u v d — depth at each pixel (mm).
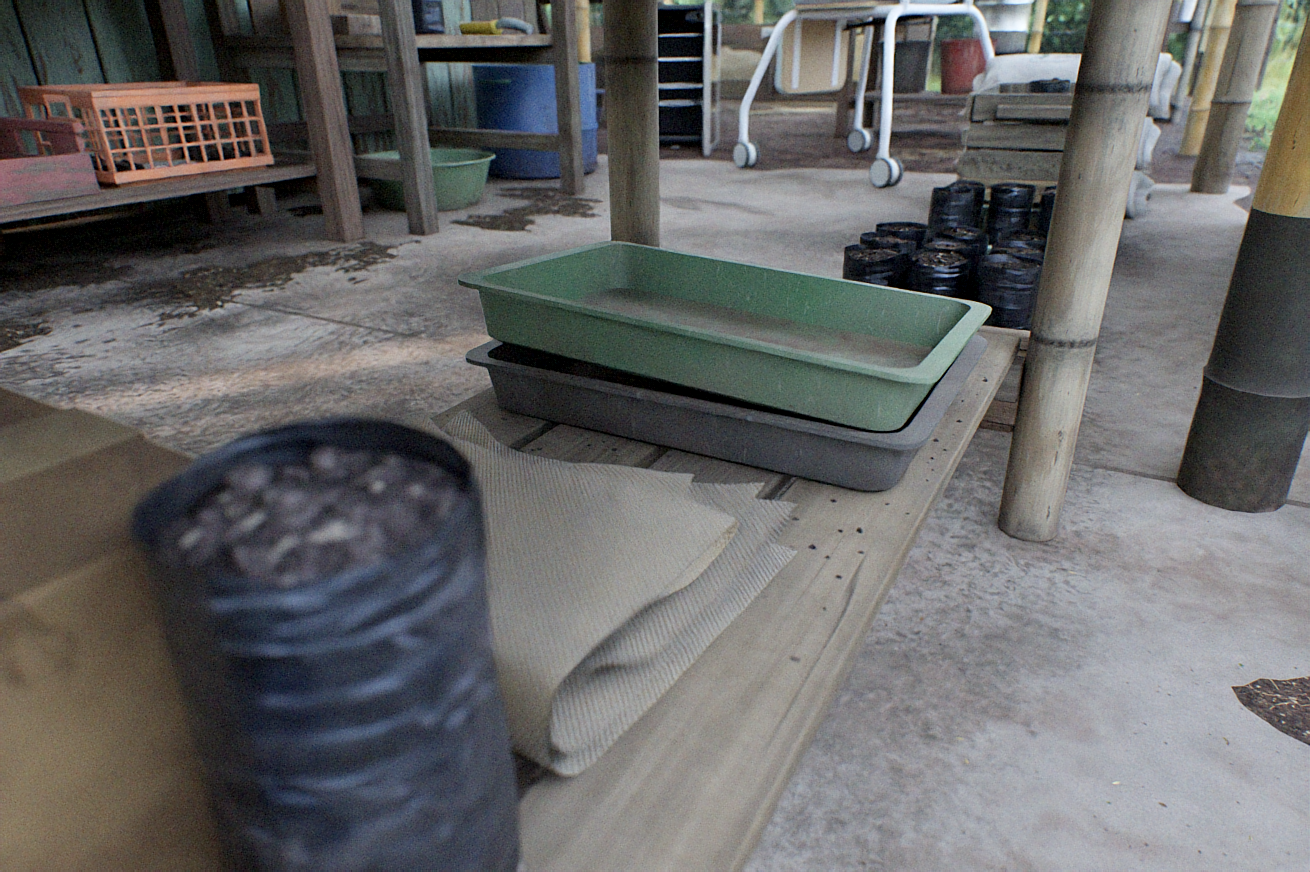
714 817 358
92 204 1835
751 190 3059
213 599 201
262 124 2220
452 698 236
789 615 481
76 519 267
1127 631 795
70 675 244
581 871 336
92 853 261
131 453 309
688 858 341
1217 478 989
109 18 2352
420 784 236
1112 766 651
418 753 232
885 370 554
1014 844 590
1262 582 864
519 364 710
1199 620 809
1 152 1999
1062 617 814
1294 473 1071
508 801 276
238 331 1635
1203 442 995
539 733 355
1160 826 603
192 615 206
